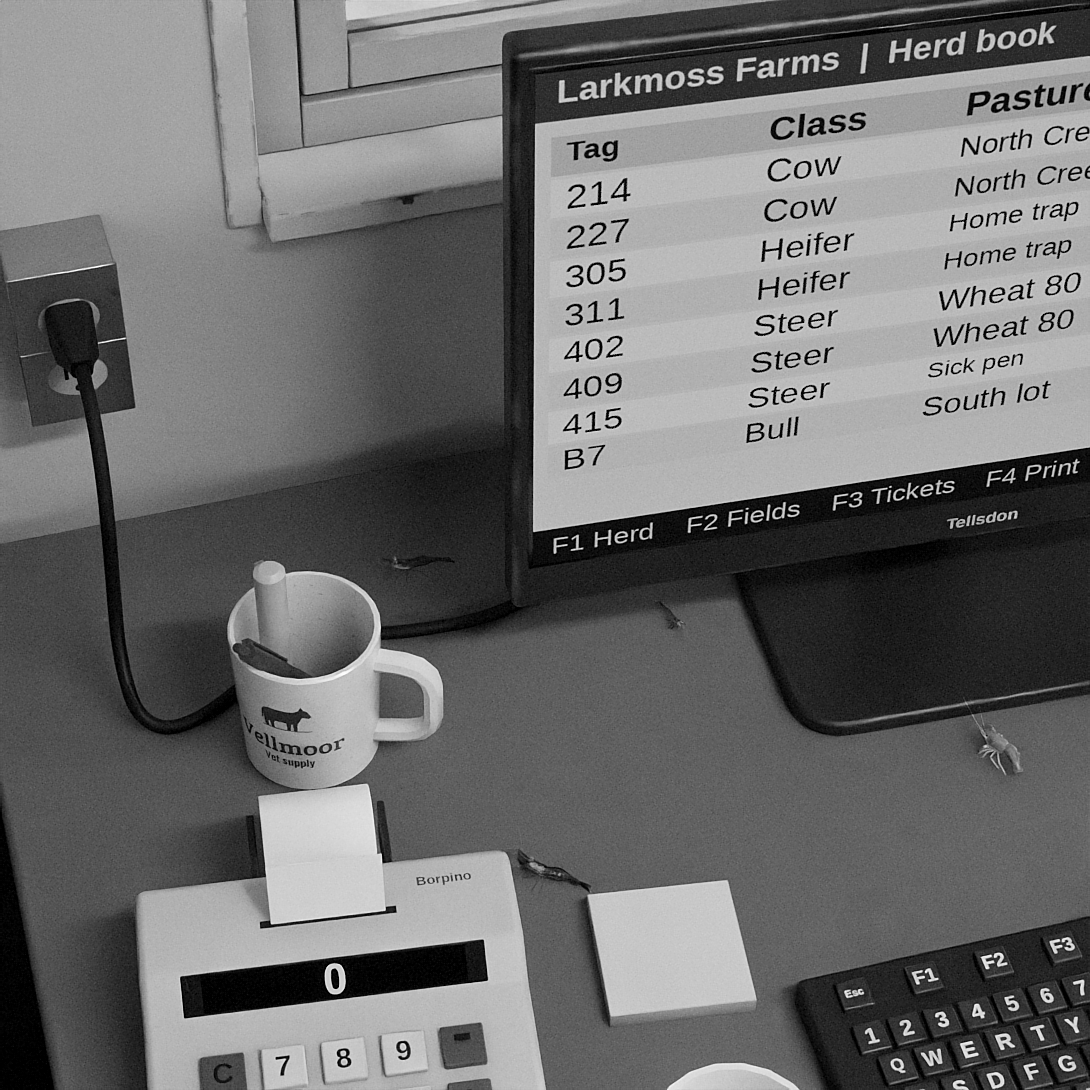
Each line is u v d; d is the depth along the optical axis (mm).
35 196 1314
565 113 1092
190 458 1487
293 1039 1157
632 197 1132
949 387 1262
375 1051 1156
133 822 1300
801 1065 1203
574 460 1234
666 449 1244
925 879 1285
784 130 1127
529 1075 1152
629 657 1391
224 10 1260
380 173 1371
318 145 1388
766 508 1289
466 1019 1167
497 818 1307
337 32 1339
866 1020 1202
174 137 1314
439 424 1531
